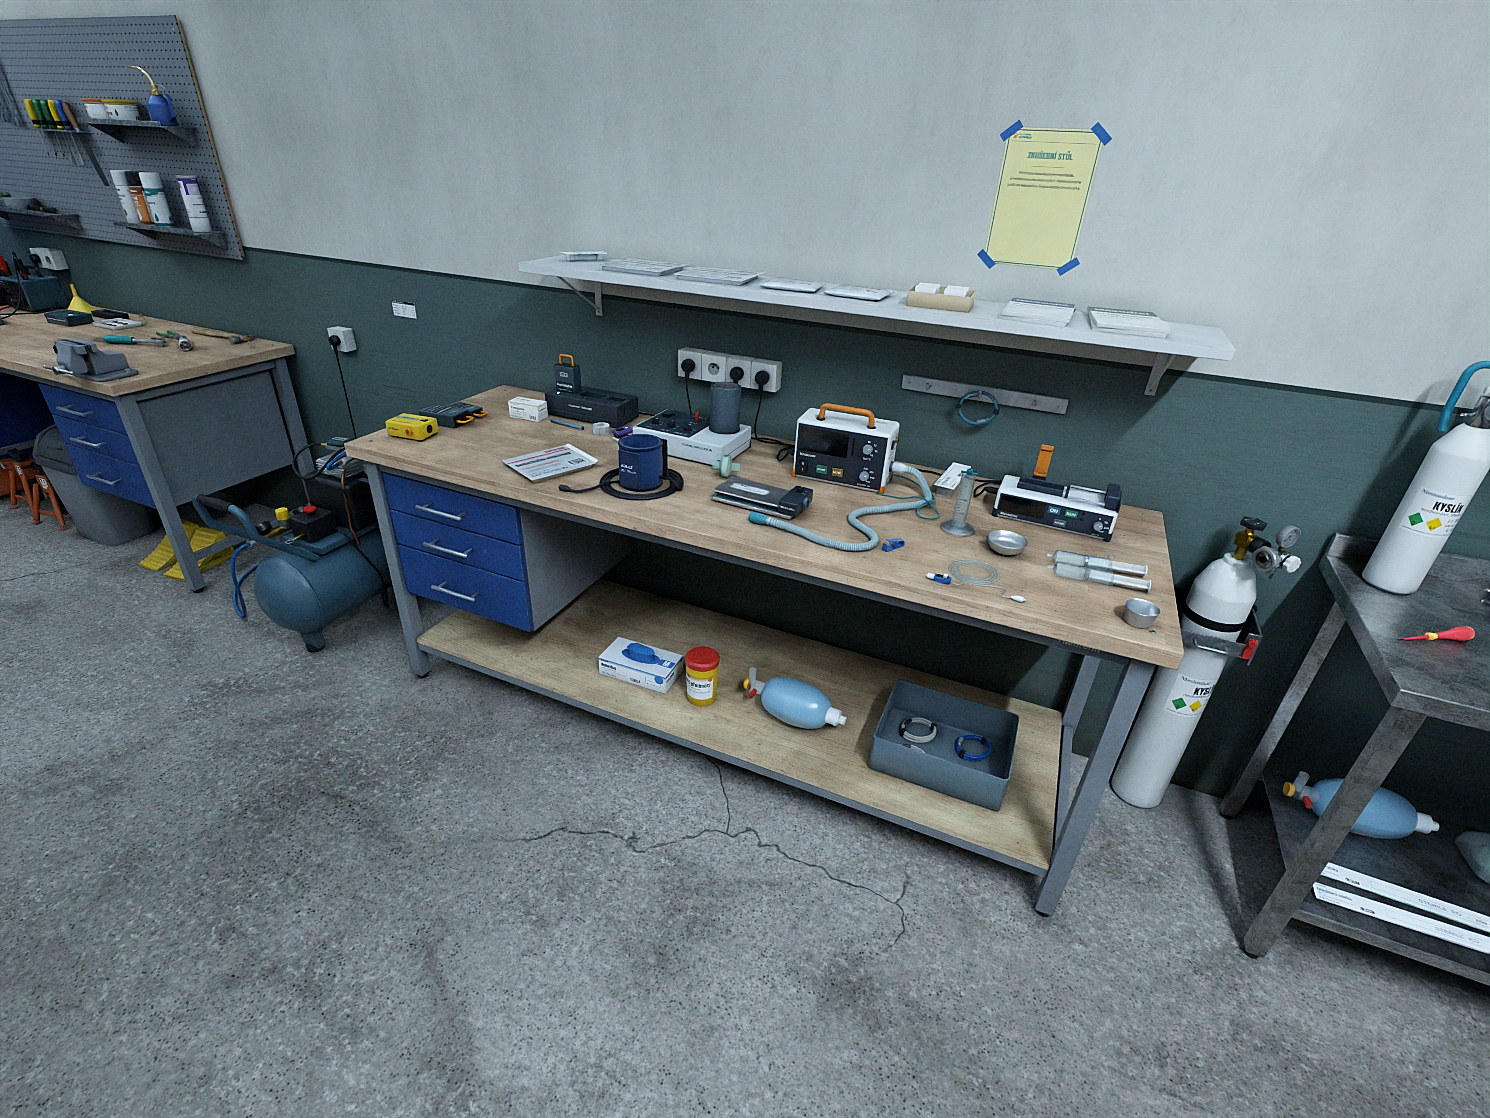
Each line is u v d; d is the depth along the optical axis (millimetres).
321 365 3039
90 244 3321
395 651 2688
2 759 2164
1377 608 1588
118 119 2717
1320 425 1710
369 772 2178
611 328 2386
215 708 2388
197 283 3135
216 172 2773
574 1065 1513
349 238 2676
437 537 2193
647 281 1975
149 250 3170
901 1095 1490
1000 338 1913
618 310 2346
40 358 2726
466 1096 1456
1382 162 1474
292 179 2664
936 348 1991
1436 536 1563
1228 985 1719
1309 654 1857
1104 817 2144
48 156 3137
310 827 1999
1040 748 2133
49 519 3453
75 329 3114
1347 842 1847
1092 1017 1641
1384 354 1605
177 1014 1567
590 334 2429
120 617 2801
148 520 3356
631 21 1945
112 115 2710
